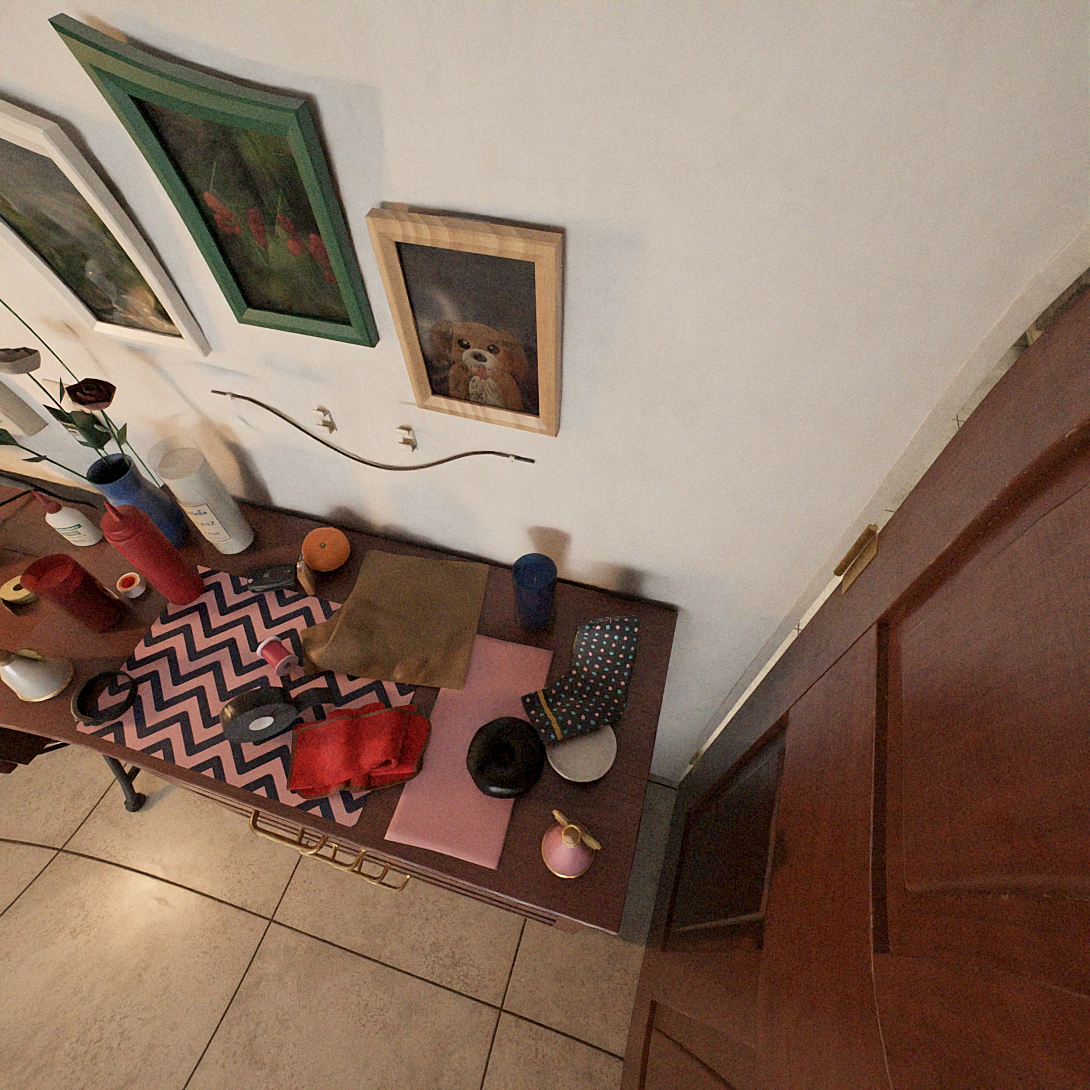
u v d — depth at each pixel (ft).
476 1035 4.059
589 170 1.400
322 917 4.462
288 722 2.449
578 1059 3.989
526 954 4.324
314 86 1.433
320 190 1.546
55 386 2.843
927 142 1.196
